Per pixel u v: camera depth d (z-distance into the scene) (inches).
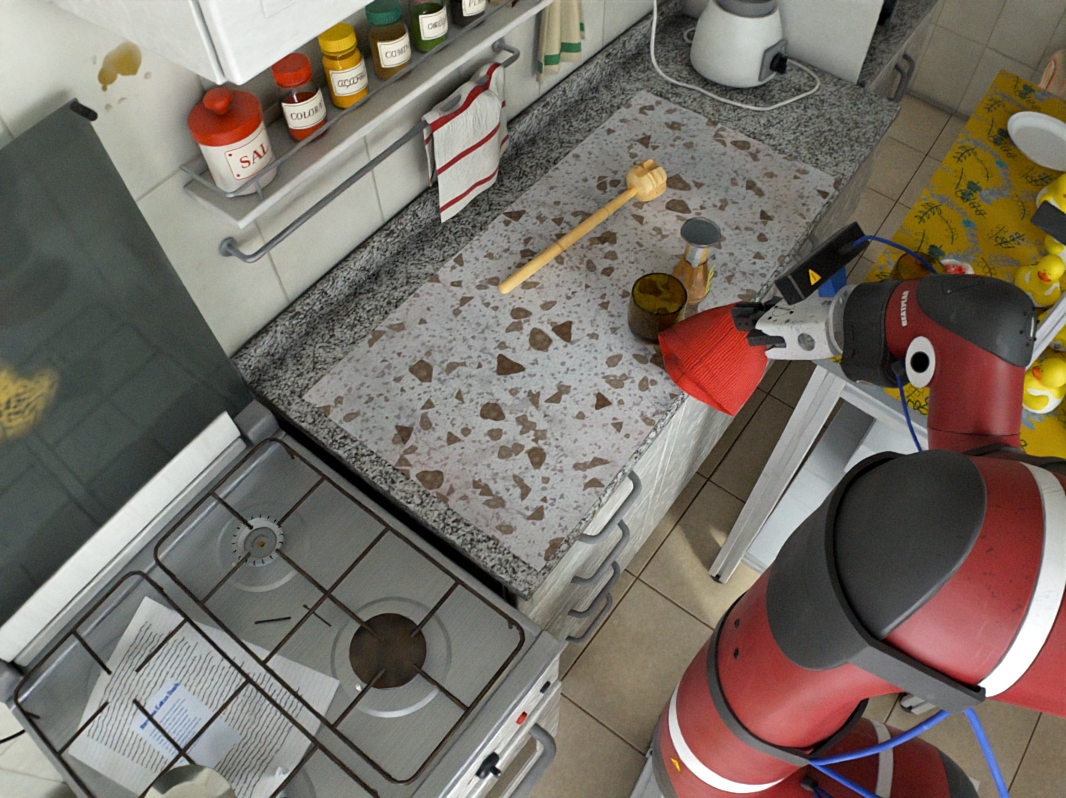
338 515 39.18
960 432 25.12
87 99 26.44
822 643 12.61
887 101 54.99
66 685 34.48
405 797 31.95
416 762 32.74
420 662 34.20
